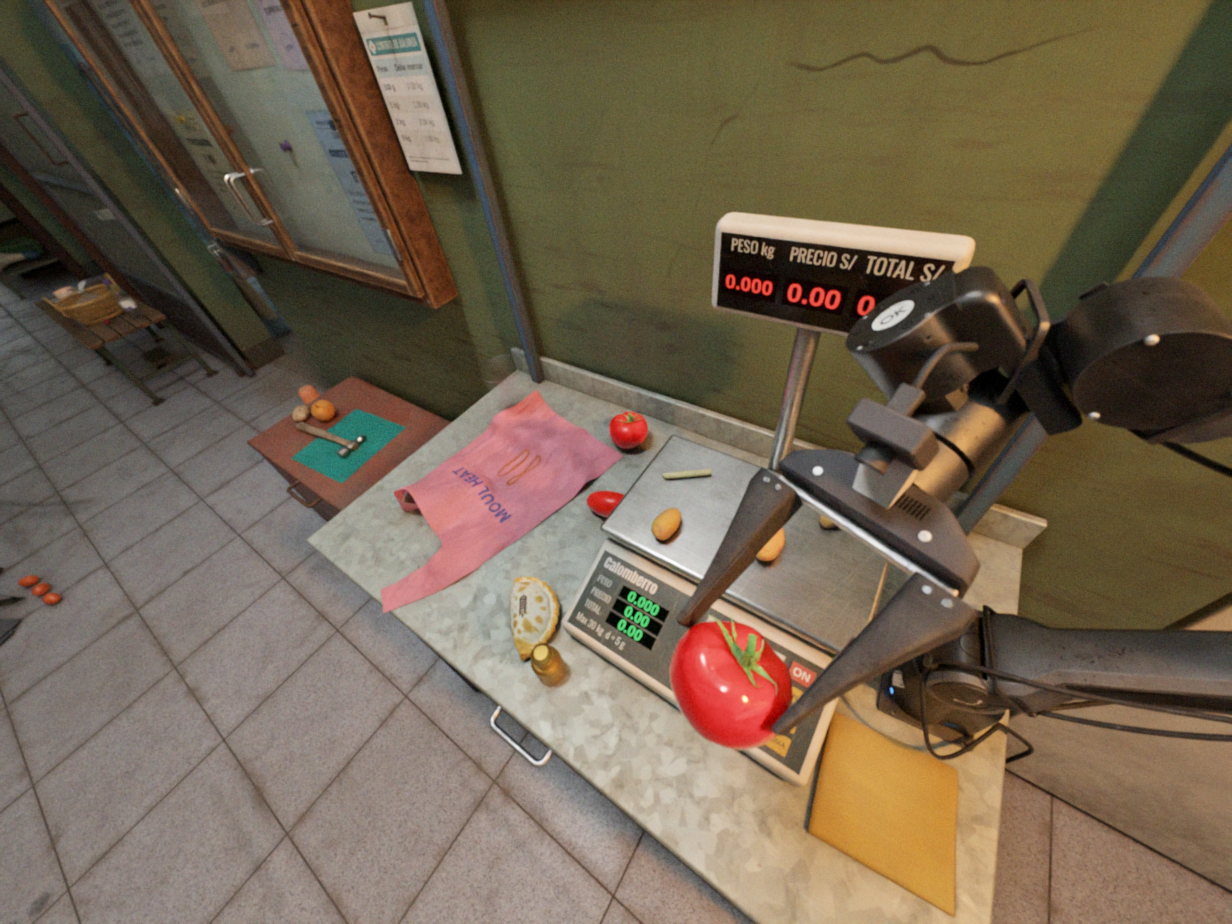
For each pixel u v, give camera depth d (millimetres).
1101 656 368
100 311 2578
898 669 528
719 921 1012
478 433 964
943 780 477
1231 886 929
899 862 438
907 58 419
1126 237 414
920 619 232
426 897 1092
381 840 1178
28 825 1288
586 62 581
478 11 618
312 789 1274
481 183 764
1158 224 398
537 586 672
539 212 783
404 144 835
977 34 387
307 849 1181
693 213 629
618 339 874
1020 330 227
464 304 1098
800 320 483
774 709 254
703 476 662
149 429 2615
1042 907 975
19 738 1461
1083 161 399
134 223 2353
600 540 743
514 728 1327
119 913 1132
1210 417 206
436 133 775
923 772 482
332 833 1199
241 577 1812
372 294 1340
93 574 1905
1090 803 1015
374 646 1550
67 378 3165
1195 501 514
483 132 742
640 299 780
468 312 1110
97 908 1144
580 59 583
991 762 490
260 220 1191
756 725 251
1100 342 213
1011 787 1117
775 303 487
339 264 1133
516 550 747
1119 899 972
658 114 572
